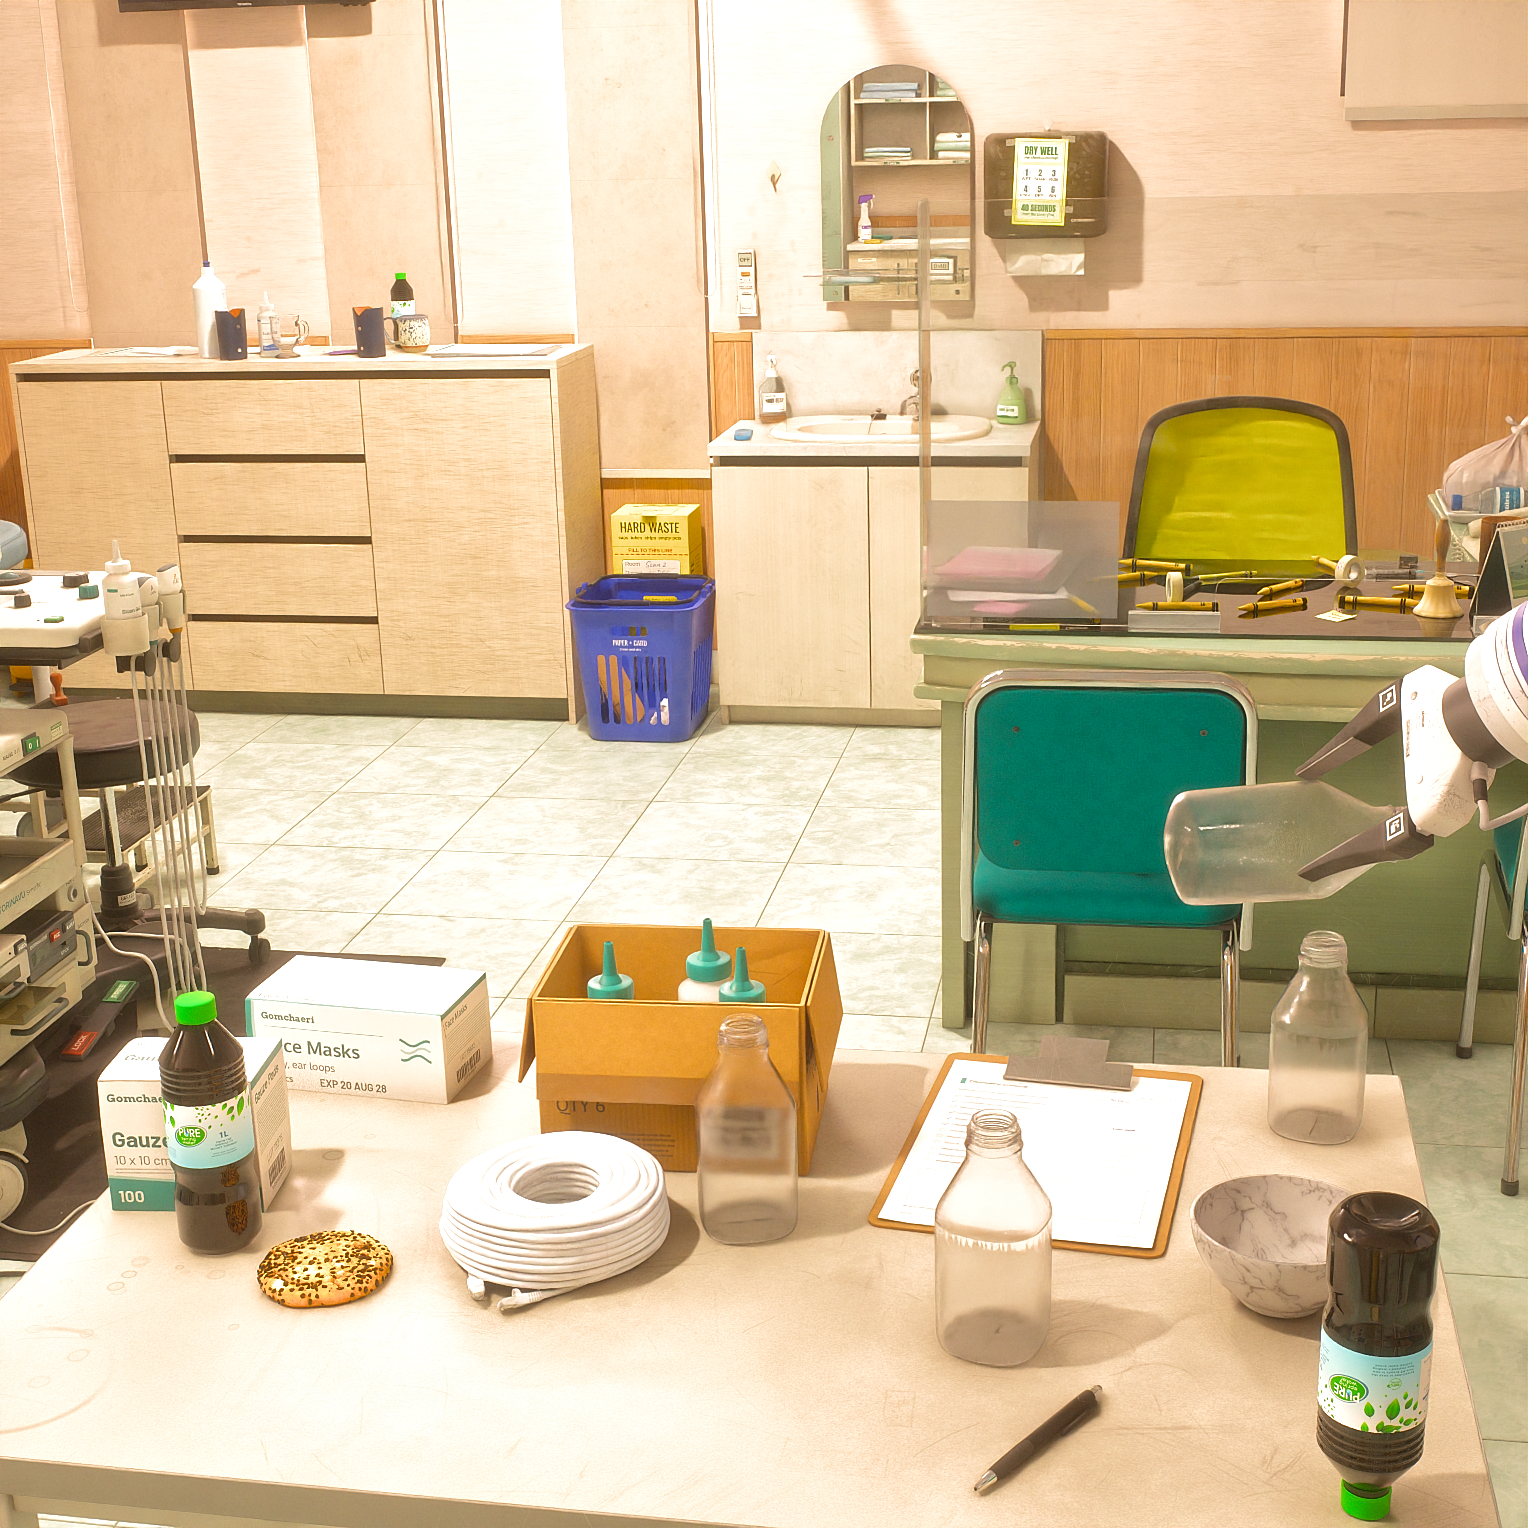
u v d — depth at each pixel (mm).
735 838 4899
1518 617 1294
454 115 5878
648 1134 1746
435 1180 1750
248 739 5789
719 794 5216
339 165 5948
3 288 6252
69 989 3423
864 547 5575
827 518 5570
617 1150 1669
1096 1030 3838
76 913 3473
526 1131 1830
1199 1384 1444
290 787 5363
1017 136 5524
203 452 5802
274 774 5473
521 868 4743
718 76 5725
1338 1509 1311
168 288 6137
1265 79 5490
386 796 5270
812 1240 1642
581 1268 1562
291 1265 1593
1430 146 5467
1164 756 3027
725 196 5814
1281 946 3777
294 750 5677
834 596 5627
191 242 6087
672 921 4409
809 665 5694
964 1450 1380
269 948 4243
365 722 5922
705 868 4711
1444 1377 1443
